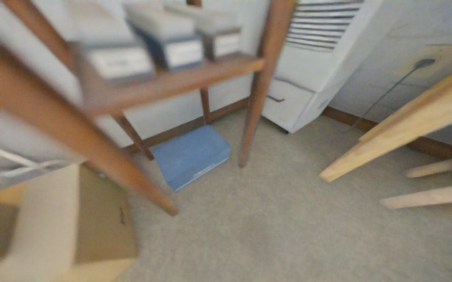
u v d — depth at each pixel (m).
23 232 0.278
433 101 0.308
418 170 0.554
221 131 0.781
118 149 0.199
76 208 0.301
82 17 0.160
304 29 0.490
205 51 0.261
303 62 0.508
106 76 0.174
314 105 0.580
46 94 0.126
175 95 0.196
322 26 0.437
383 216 0.487
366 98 0.711
